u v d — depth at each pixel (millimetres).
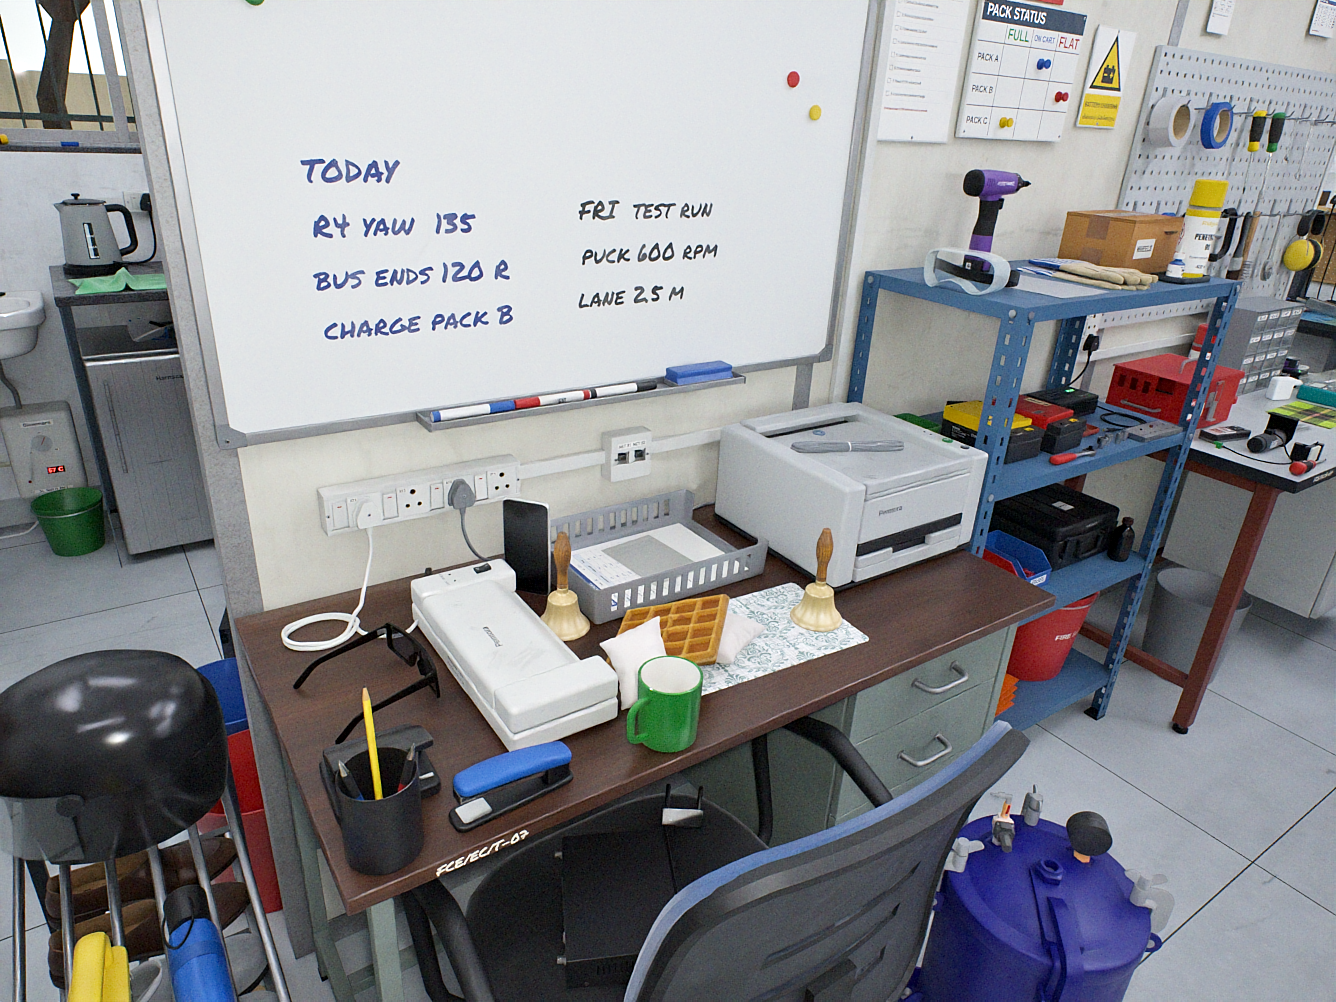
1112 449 1903
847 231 1698
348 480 1328
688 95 1400
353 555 1379
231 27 1027
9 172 2741
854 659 1284
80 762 1004
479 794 944
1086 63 1950
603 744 1083
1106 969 1244
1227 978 1677
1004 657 1552
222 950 935
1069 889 1345
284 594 1338
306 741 1060
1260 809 2109
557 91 1276
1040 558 2056
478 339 1349
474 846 926
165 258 1088
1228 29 2216
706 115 1432
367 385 1277
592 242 1399
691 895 675
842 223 1685
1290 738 2368
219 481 1218
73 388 3052
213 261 1105
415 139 1189
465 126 1220
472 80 1203
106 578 2798
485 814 955
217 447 1200
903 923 990
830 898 756
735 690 1199
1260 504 2080
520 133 1268
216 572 2869
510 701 1033
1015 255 2060
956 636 1357
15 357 2925
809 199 1622
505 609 1221
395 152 1181
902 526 1491
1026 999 1289
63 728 1006
